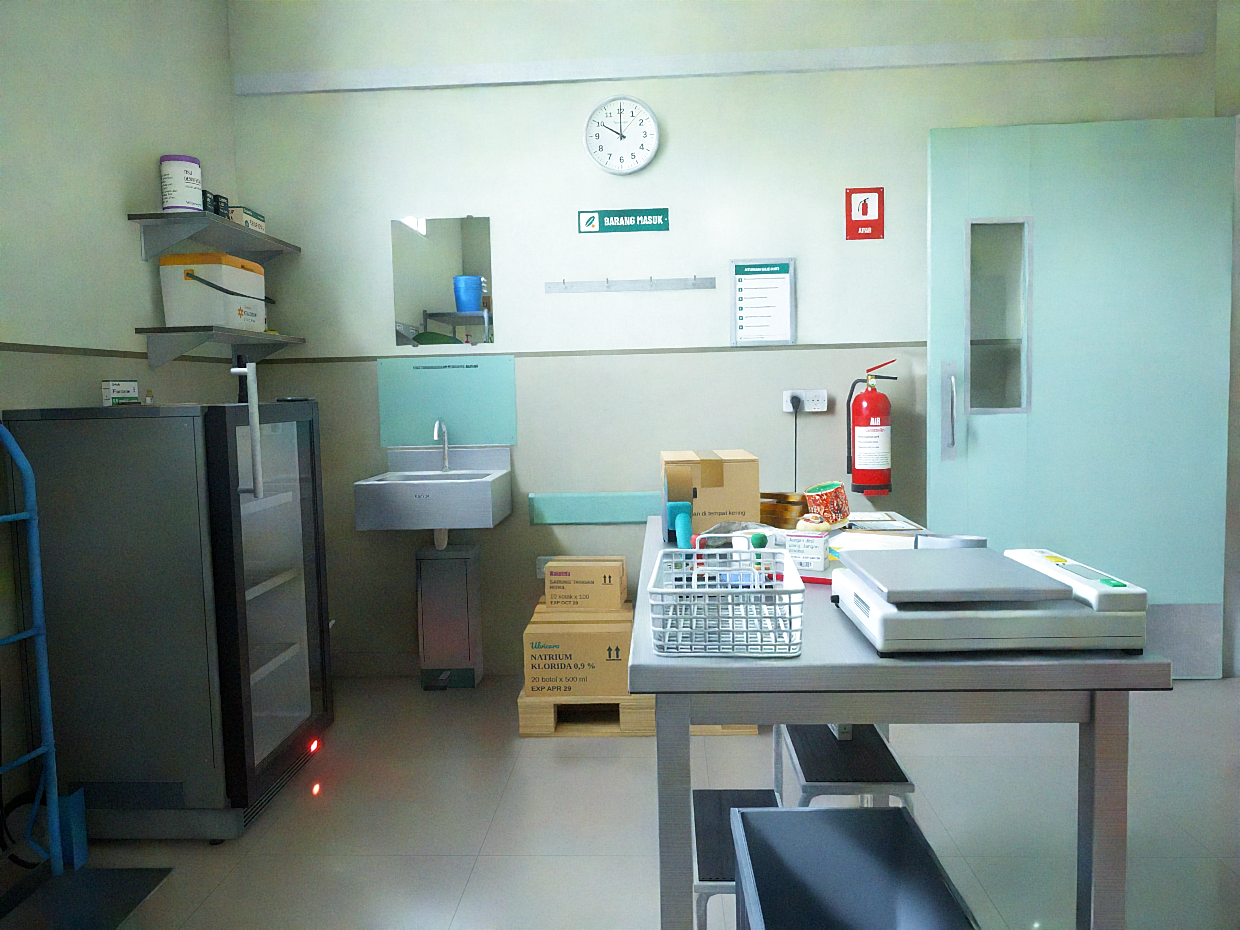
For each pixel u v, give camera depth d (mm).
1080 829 1063
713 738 2974
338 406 3651
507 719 3193
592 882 2122
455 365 3608
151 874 2192
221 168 3478
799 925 1539
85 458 2252
